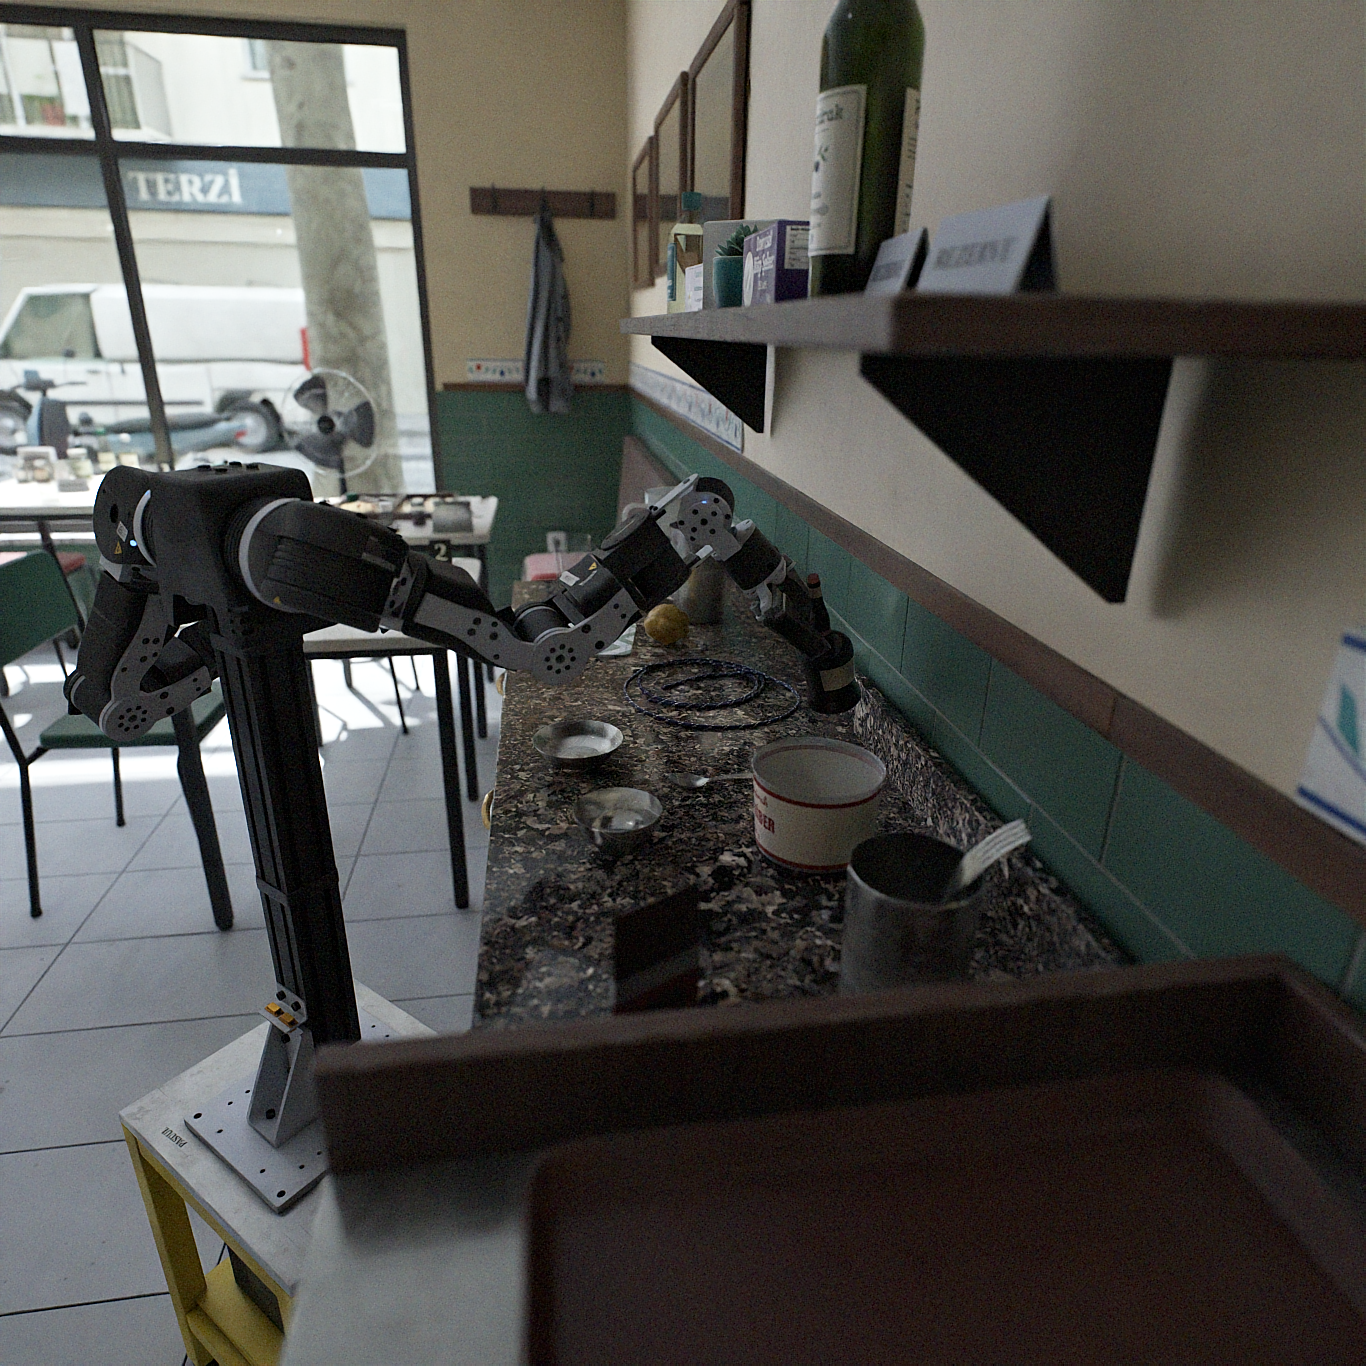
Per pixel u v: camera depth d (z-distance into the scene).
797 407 1.405
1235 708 0.528
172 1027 1.865
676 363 1.516
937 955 0.600
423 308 3.894
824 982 0.693
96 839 2.534
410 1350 0.346
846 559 1.204
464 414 4.004
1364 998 0.451
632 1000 0.548
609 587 0.885
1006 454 0.556
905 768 0.962
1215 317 0.395
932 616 0.941
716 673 1.301
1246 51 0.500
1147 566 0.601
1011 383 0.540
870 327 0.398
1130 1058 0.474
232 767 2.957
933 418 0.541
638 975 0.546
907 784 0.959
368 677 3.729
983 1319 0.309
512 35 3.524
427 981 2.008
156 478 0.819
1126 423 0.561
